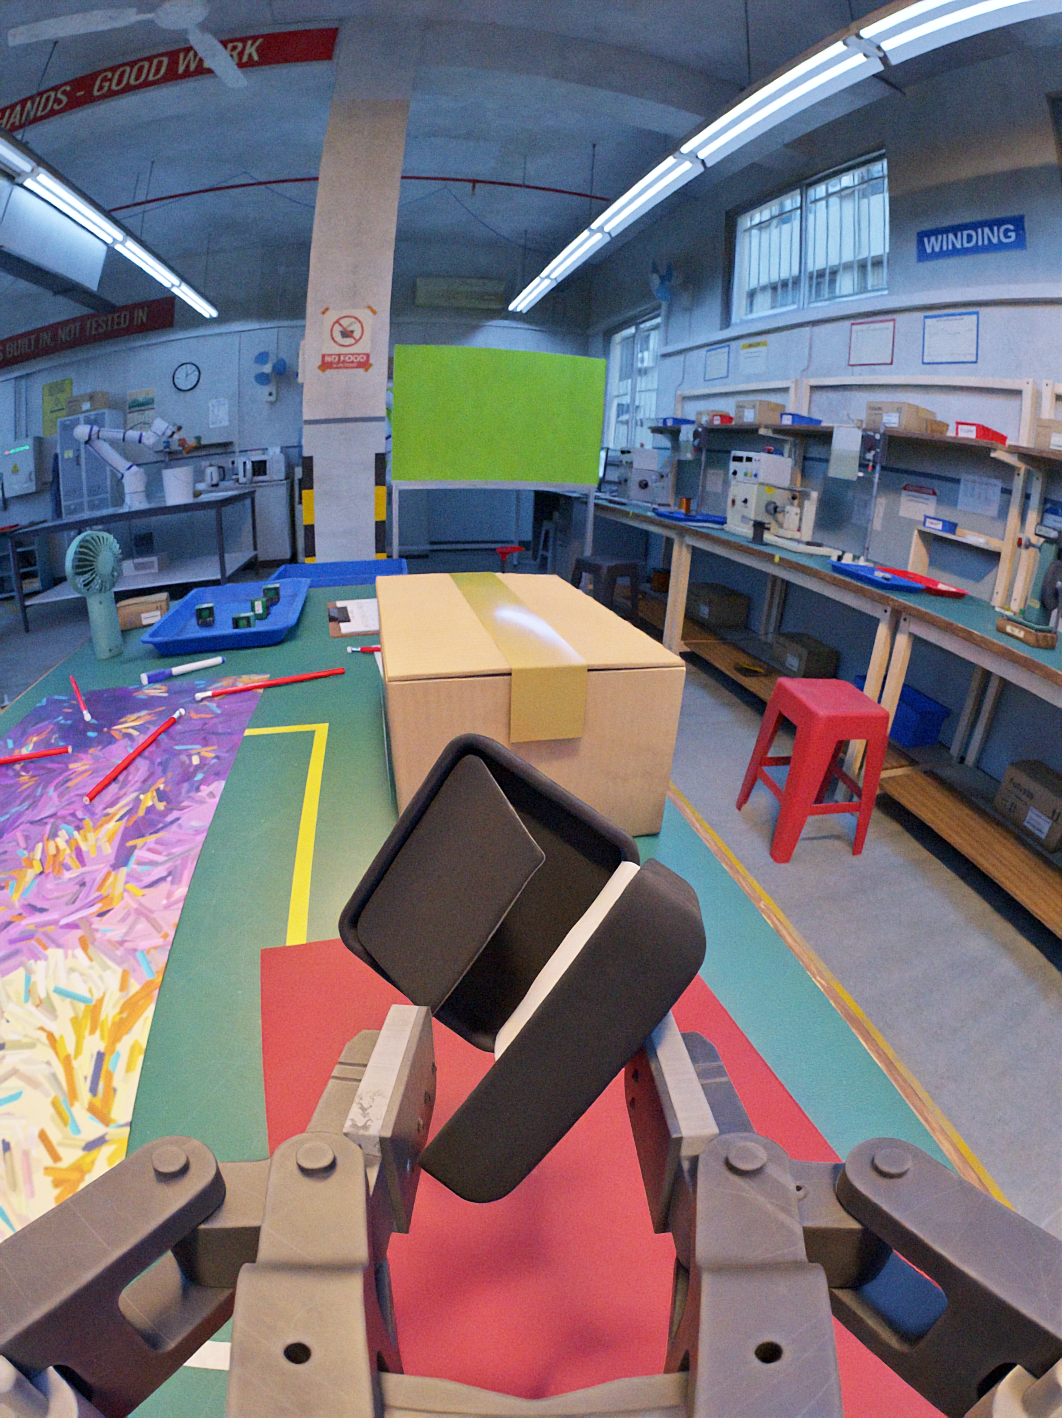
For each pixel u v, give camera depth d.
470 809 0.123
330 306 1.984
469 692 0.356
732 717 2.598
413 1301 0.155
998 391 1.623
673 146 1.828
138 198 2.508
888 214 1.794
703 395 3.703
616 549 4.714
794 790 1.579
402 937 0.120
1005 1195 0.683
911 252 1.771
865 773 1.577
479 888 0.112
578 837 0.131
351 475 2.349
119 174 2.067
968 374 1.734
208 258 4.083
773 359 2.913
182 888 0.351
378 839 0.427
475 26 1.413
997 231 1.316
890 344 2.078
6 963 0.256
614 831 0.125
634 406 4.995
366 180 1.739
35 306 3.555
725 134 1.596
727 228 3.018
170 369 4.513
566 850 0.131
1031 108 0.828
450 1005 0.131
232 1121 0.215
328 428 2.228
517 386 3.184
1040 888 1.324
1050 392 1.363
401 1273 0.166
